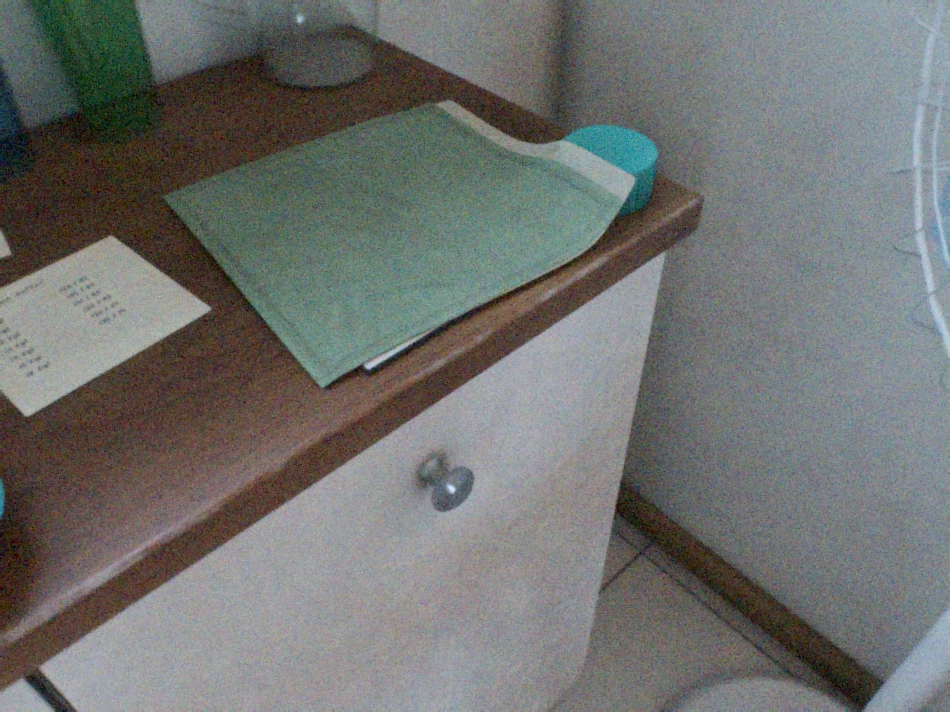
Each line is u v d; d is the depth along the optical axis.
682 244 0.951
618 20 0.861
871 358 0.830
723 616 1.215
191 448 0.361
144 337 0.415
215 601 0.406
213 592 0.401
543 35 0.910
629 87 0.895
